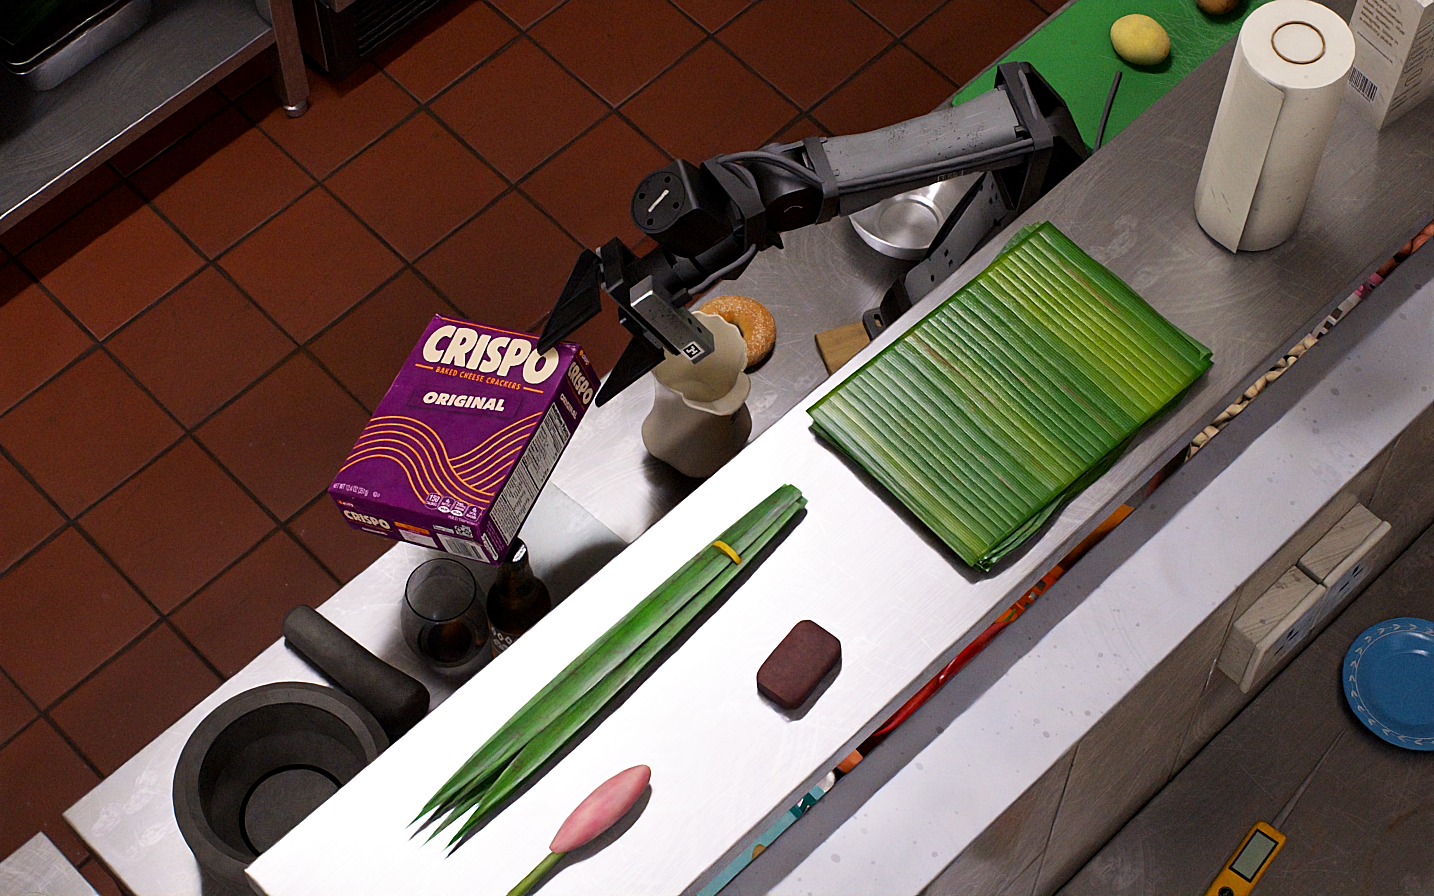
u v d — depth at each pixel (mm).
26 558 3595
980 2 4091
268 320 3788
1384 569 2669
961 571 2109
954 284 2245
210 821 2419
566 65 4021
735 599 2095
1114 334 2204
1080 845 2430
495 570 2634
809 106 3988
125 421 3702
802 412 2181
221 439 3690
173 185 3903
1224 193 2213
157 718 3478
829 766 2042
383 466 2388
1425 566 2648
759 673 2044
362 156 3933
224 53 3747
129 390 3727
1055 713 2112
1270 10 2110
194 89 3731
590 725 2040
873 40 4051
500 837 1993
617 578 2103
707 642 2076
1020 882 2334
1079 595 2165
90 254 3841
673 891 1973
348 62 3921
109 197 3891
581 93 3996
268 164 3924
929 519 2115
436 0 3981
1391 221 2282
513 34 4049
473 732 2036
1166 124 2331
